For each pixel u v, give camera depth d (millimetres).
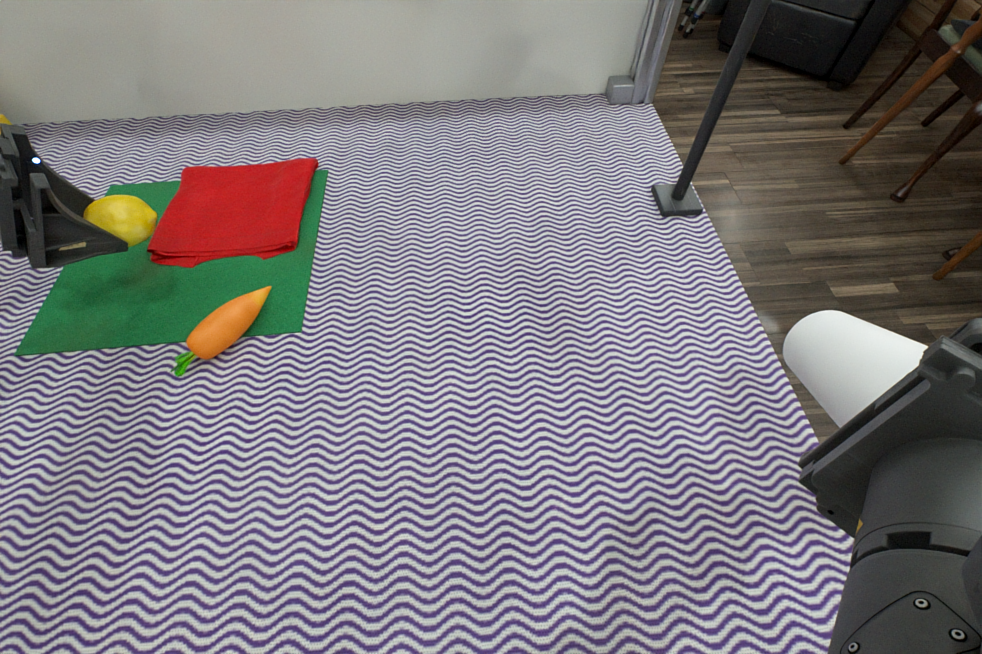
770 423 492
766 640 384
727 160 1891
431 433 489
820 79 2248
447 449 479
